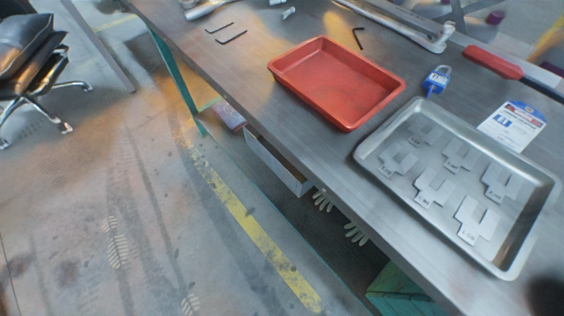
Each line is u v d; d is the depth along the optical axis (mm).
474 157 386
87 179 1310
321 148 402
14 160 1375
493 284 294
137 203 1236
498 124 431
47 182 1300
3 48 1088
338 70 508
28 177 1316
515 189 356
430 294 314
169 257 1095
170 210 1216
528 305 282
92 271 1063
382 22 596
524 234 312
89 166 1355
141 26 2145
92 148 1422
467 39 566
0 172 1333
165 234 1151
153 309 986
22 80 1149
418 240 321
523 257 292
